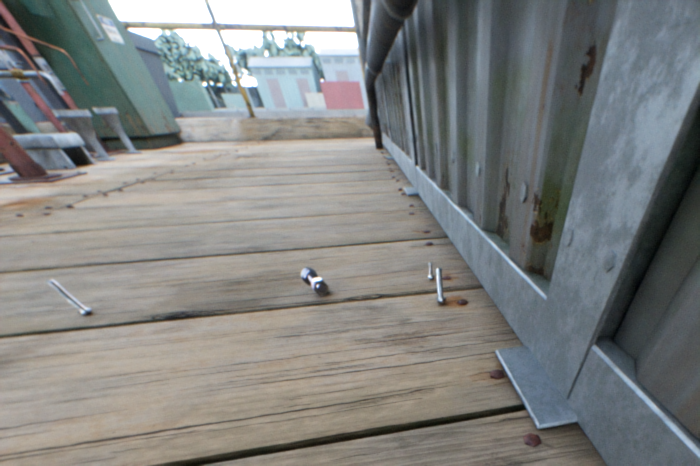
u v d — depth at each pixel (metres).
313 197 0.924
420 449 0.234
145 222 0.733
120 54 1.995
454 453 0.231
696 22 0.108
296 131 2.740
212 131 2.629
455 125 0.433
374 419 0.258
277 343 0.345
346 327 0.368
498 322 0.373
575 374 0.234
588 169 0.177
